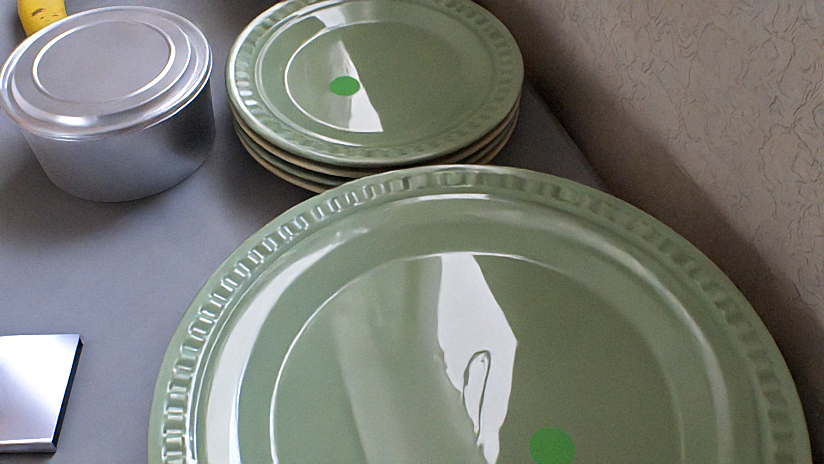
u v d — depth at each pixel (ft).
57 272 1.461
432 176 1.368
